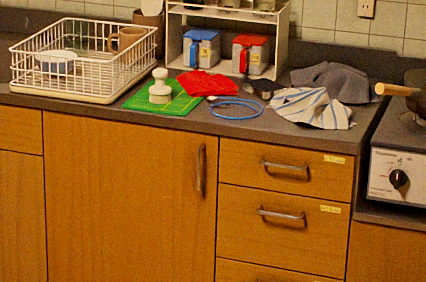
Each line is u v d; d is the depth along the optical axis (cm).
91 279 282.3
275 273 262.6
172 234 268.8
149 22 295.8
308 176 250.3
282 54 288.6
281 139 248.2
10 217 284.1
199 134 256.1
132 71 276.2
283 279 262.5
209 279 269.8
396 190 247.2
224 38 301.9
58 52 279.0
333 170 247.6
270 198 255.7
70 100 265.5
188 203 264.0
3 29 325.5
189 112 259.4
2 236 287.3
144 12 301.6
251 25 299.8
